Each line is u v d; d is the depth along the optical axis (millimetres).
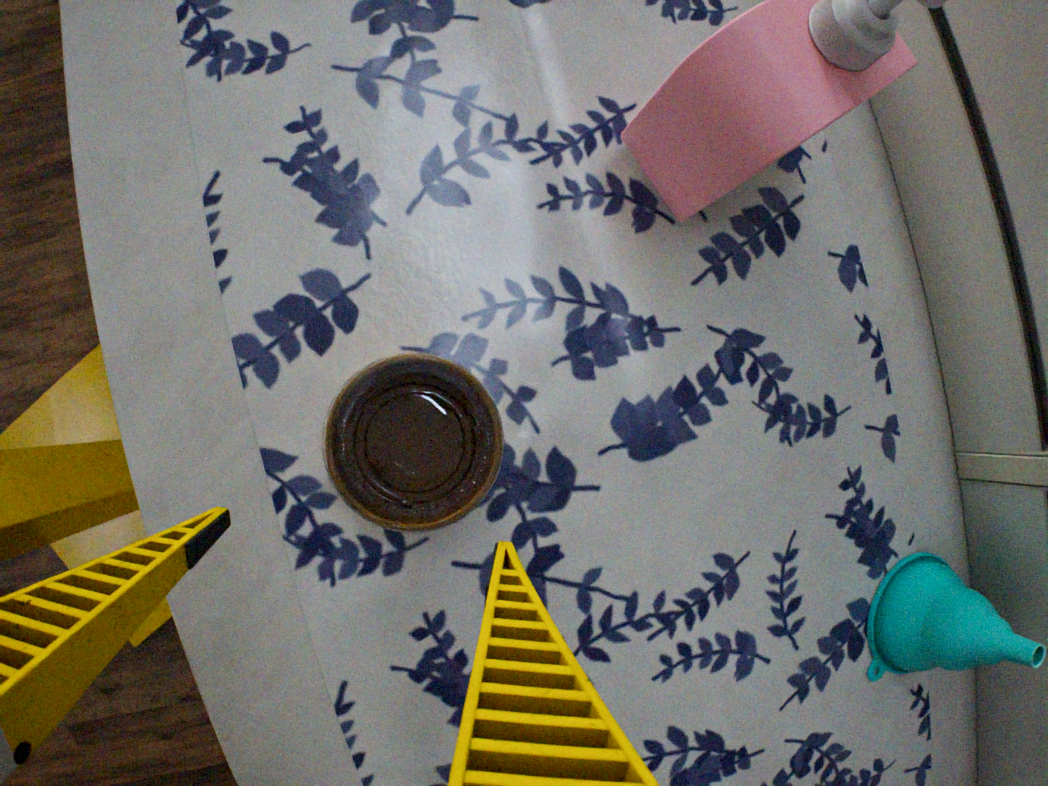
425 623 296
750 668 333
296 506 285
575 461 313
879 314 361
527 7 317
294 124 289
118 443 941
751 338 338
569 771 103
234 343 281
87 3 267
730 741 328
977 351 338
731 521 331
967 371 349
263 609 281
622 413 320
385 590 292
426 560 297
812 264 350
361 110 297
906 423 363
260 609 280
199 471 277
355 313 294
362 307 295
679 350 327
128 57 272
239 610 278
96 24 268
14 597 123
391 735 290
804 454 344
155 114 275
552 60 318
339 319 292
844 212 357
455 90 307
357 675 288
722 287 335
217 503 278
